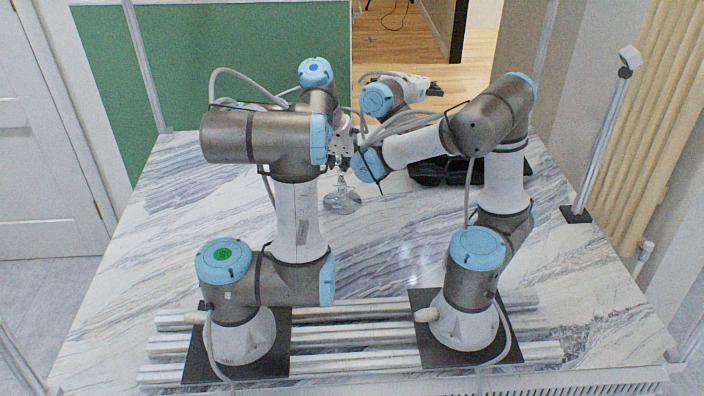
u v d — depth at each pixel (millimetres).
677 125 1227
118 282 1079
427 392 887
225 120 693
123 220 1235
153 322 998
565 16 1932
